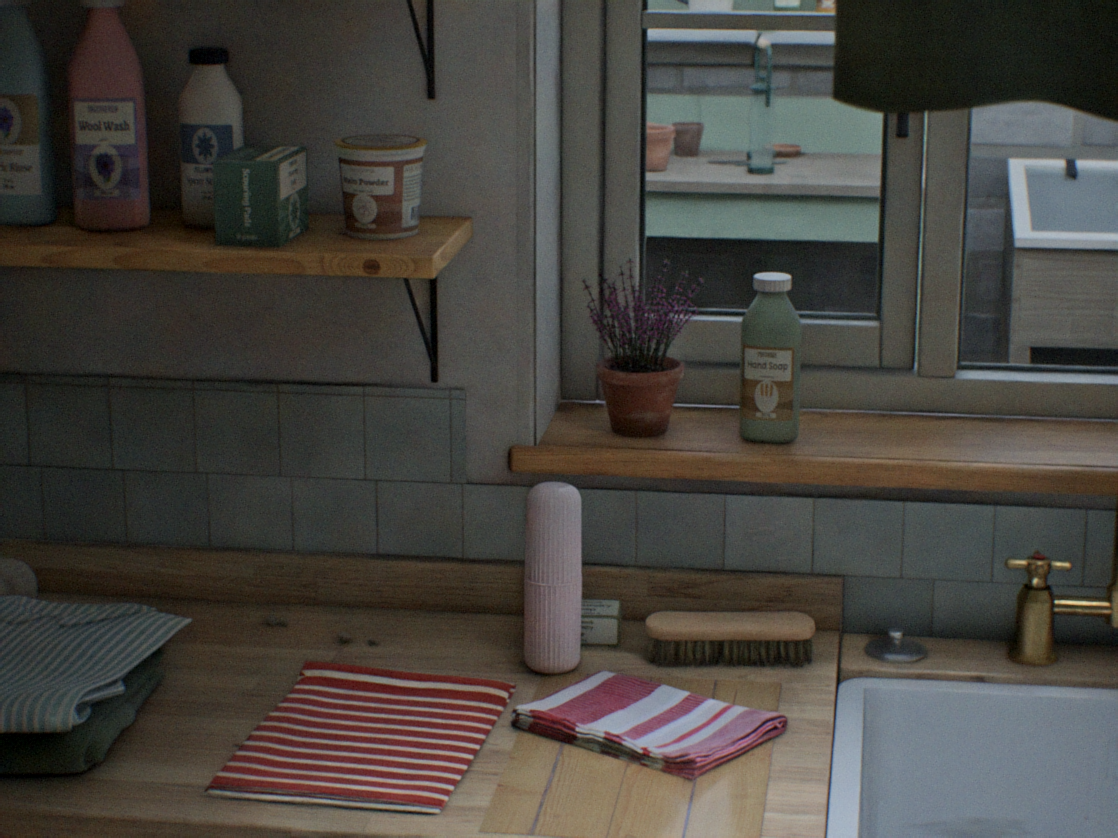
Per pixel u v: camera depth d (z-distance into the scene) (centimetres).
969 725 261.4
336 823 225.0
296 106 271.2
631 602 278.2
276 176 250.7
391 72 268.7
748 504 274.6
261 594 284.3
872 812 265.3
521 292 273.2
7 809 228.1
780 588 275.3
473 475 279.4
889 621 275.8
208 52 258.4
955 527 272.0
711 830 223.4
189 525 284.6
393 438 278.4
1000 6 103.1
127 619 259.8
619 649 269.8
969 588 273.6
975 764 262.3
